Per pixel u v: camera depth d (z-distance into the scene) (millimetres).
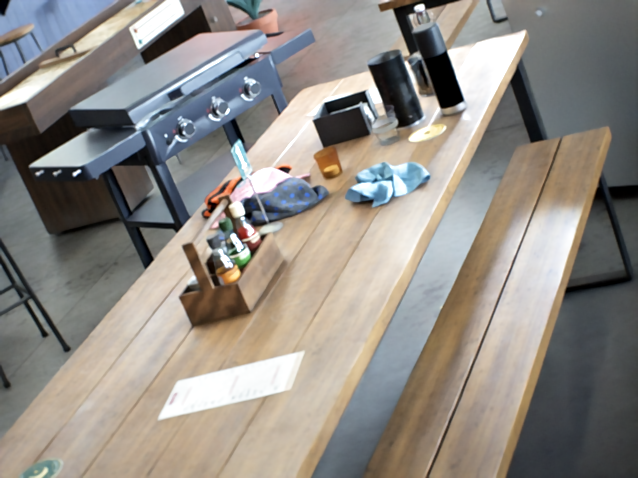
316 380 2307
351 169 3305
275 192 3170
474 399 2629
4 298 5891
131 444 2345
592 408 3246
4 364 5111
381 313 2468
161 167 4512
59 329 5240
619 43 4010
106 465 2304
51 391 2713
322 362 2364
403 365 3852
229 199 2865
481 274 3159
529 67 4270
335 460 3497
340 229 2946
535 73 4268
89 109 4587
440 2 4999
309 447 2098
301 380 2329
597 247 4076
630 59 4017
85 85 6062
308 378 2326
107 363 2740
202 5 7372
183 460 2216
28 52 9700
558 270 3018
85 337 5047
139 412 2458
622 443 3054
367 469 2538
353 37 8033
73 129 6136
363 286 2607
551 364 3526
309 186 3185
